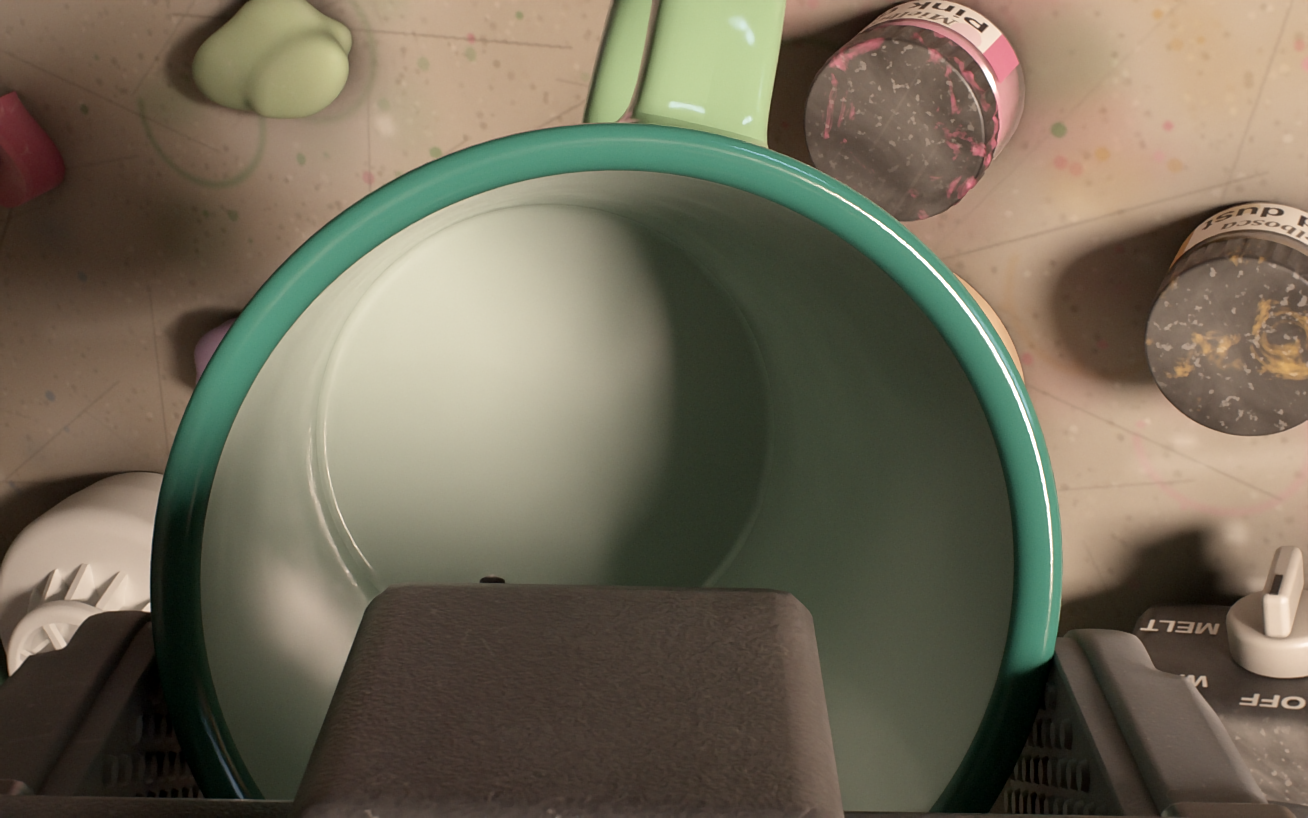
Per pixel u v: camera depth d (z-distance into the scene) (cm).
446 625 13.4
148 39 54.1
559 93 49.7
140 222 56.9
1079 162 45.0
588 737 11.8
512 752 11.6
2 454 63.2
